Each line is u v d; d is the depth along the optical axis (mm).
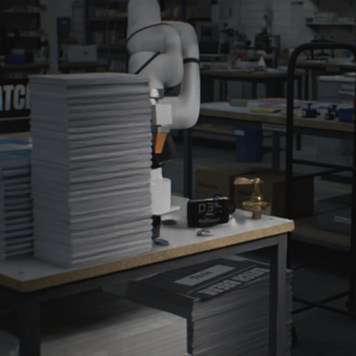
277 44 12193
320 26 11969
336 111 4855
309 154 9472
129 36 2089
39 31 13509
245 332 2873
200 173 5505
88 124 1697
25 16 13801
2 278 1674
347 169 3506
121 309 2188
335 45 3833
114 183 1759
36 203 1771
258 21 12745
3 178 1744
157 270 1875
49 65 10720
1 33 10555
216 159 9044
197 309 2707
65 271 1693
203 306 2724
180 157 9150
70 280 1702
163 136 2023
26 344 1664
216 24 11879
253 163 8813
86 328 2049
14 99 2209
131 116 1776
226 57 10010
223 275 2937
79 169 1699
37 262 1754
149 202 1830
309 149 9854
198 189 5535
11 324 2070
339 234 4899
